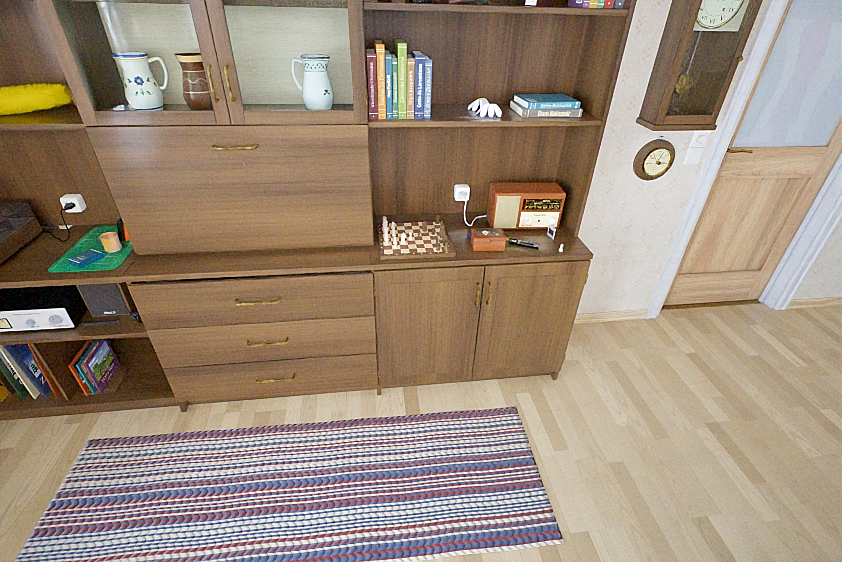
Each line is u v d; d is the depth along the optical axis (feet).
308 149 5.086
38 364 6.016
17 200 5.944
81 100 4.508
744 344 8.267
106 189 6.021
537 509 5.521
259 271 5.409
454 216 6.816
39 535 5.103
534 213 6.284
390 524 5.318
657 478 5.934
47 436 6.211
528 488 5.750
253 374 6.304
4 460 5.888
